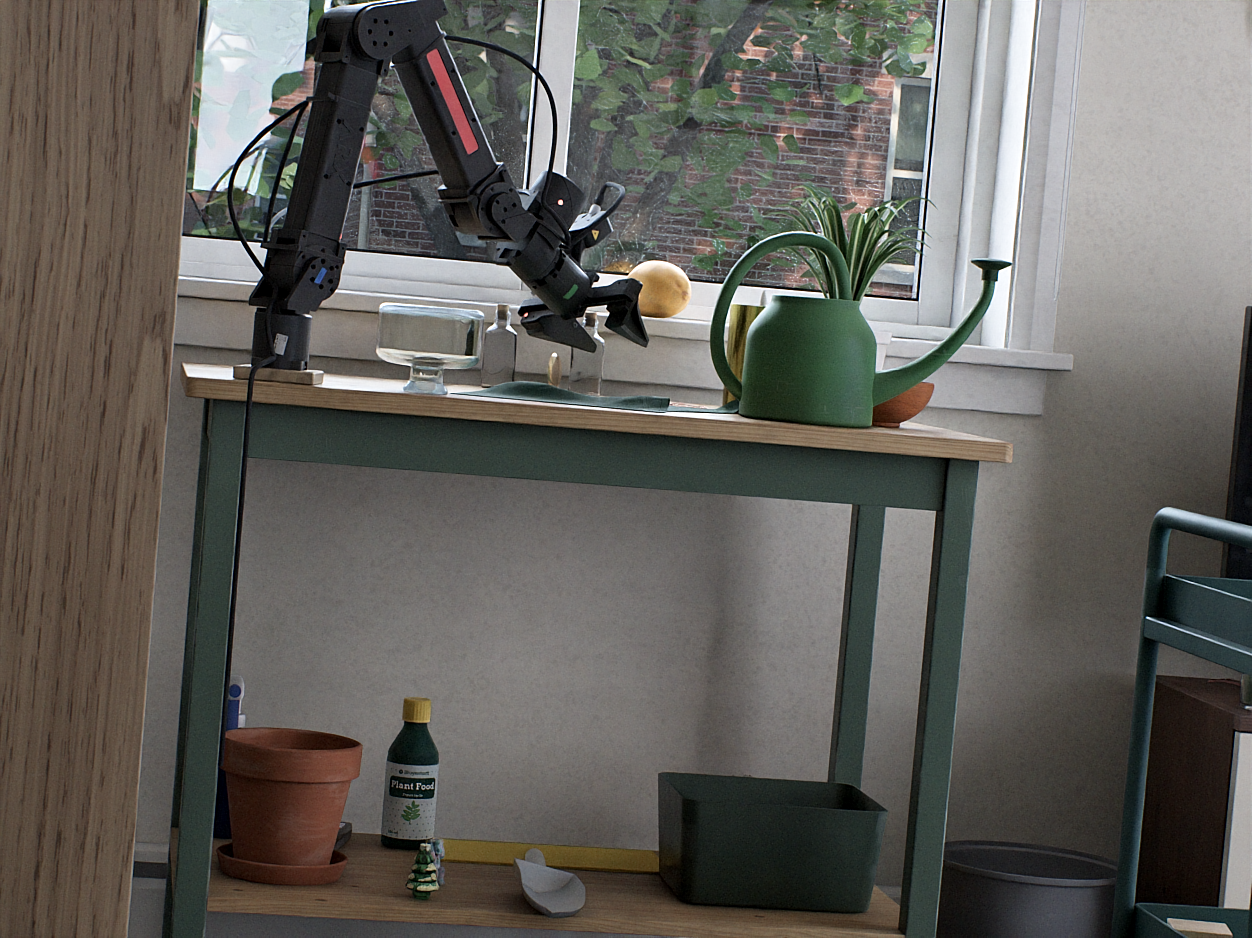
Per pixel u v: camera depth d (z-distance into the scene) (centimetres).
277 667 385.6
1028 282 396.0
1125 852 272.2
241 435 329.4
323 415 331.1
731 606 393.8
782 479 339.1
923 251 411.4
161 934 378.8
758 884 351.1
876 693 397.4
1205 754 373.6
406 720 370.1
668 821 359.1
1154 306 399.7
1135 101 397.5
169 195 146.1
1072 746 401.8
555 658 390.8
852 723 383.2
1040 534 399.3
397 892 343.2
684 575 392.6
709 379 390.3
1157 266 399.4
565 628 390.8
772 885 351.4
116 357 146.2
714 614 393.5
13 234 145.2
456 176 342.7
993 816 400.8
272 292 334.3
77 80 145.1
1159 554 270.7
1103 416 399.6
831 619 395.9
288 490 384.4
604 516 390.6
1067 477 399.4
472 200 342.3
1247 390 380.1
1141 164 398.2
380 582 386.8
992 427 397.5
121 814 147.7
